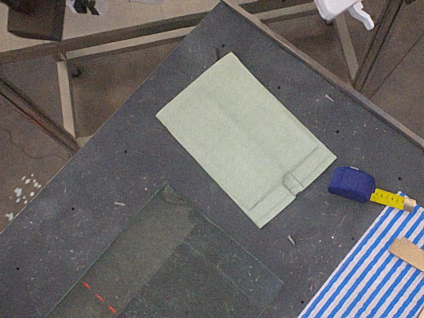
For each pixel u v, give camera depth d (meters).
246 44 0.997
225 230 0.904
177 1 1.095
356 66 1.748
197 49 0.998
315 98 0.961
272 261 0.886
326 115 0.952
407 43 1.913
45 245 0.910
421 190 0.908
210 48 0.998
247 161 0.923
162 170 0.937
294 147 0.929
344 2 0.736
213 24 1.011
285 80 0.974
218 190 0.923
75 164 0.947
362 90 1.725
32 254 0.907
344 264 0.879
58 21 0.427
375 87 1.873
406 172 0.917
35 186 1.830
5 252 0.910
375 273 0.873
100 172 0.941
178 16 1.086
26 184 1.833
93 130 1.876
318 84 0.968
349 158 0.928
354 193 0.856
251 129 0.938
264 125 0.942
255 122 0.944
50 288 0.890
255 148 0.918
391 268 0.874
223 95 0.960
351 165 0.925
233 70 0.971
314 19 1.956
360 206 0.905
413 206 0.890
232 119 0.936
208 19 1.014
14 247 0.912
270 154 0.918
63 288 0.889
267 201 0.910
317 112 0.954
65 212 0.925
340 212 0.904
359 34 1.931
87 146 0.955
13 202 1.818
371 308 0.858
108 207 0.924
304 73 0.975
